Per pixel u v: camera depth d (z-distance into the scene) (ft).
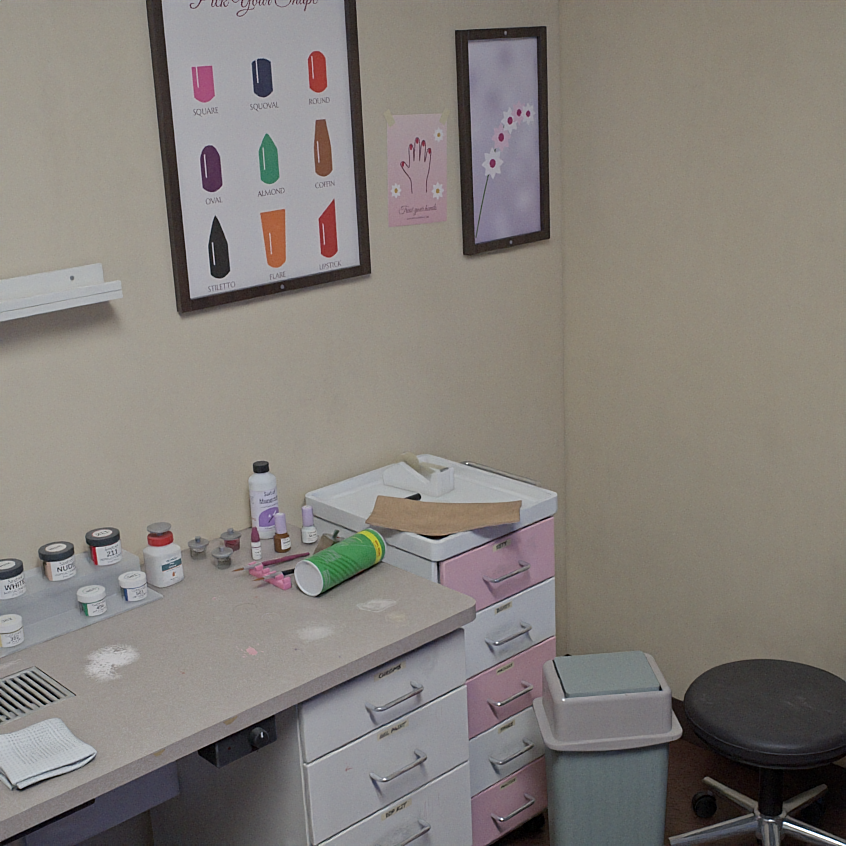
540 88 9.490
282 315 8.321
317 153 8.234
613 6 9.172
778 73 8.335
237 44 7.671
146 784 7.620
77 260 7.252
